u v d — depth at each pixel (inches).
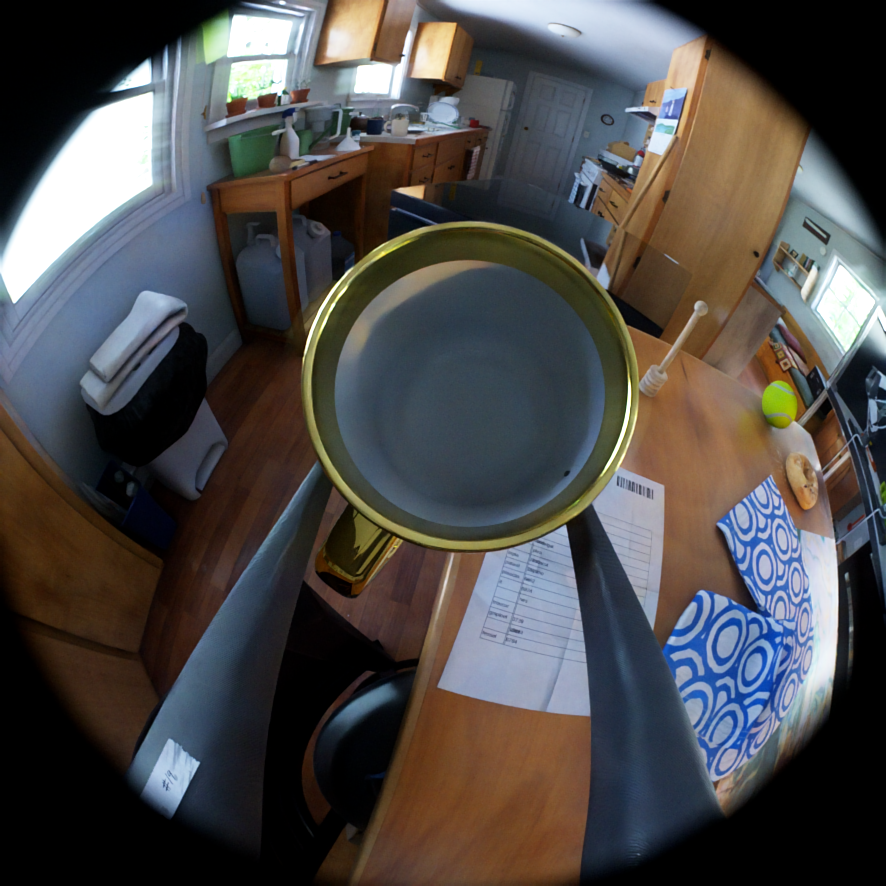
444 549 2.86
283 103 31.64
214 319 48.59
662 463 9.85
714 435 11.18
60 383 18.31
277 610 2.32
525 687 5.77
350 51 28.17
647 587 7.36
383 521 2.91
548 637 6.49
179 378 29.45
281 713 6.89
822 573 7.48
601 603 2.44
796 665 4.71
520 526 3.02
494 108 102.65
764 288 49.89
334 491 45.33
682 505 9.01
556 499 3.30
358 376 4.46
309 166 34.27
